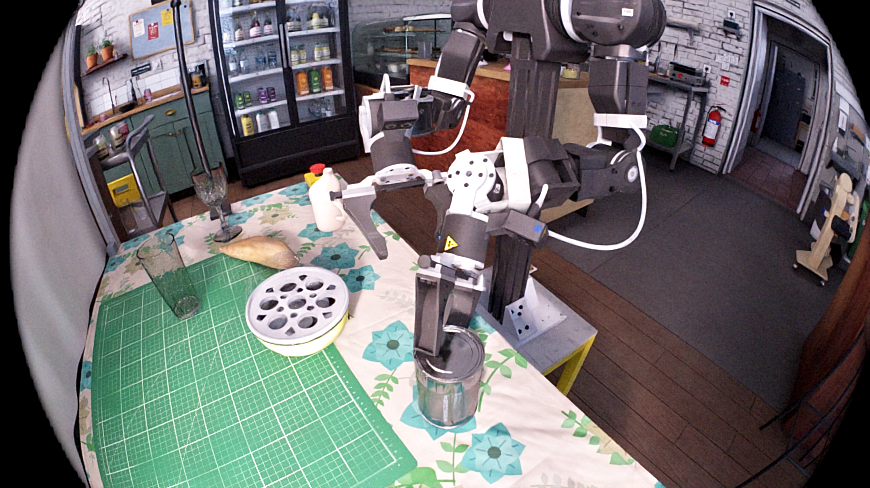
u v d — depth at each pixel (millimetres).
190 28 2100
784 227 2190
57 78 347
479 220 369
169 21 1942
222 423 352
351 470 326
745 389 1047
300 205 838
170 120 2099
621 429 1009
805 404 667
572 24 393
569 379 911
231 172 2930
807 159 3595
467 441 363
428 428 377
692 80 2628
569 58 465
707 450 873
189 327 481
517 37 500
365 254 667
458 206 367
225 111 2190
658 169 3066
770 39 3399
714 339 1300
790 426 788
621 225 2142
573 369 885
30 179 275
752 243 1973
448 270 336
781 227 2187
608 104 402
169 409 351
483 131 1917
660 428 988
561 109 1563
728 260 1807
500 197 404
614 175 411
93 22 1384
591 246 372
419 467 336
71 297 405
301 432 359
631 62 360
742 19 2155
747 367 1136
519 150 399
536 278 1704
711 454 856
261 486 294
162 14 1864
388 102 362
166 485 259
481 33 566
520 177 391
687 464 850
